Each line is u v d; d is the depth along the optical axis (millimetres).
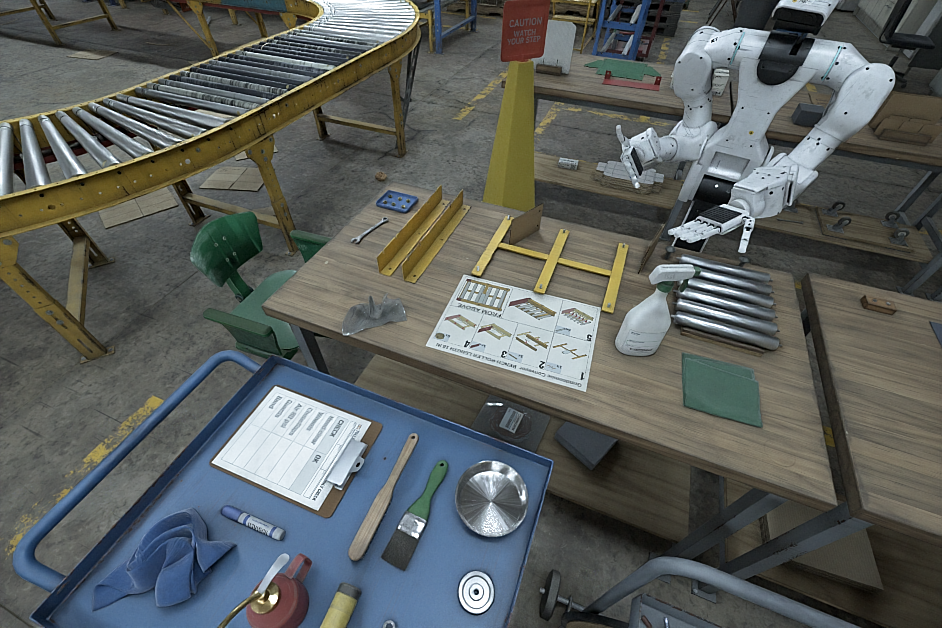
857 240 2493
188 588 738
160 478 869
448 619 738
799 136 2159
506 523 837
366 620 735
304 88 2418
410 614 742
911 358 1061
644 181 2792
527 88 2219
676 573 651
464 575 784
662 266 900
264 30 5235
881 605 1253
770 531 1346
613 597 863
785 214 2694
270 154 2281
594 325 1146
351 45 2926
